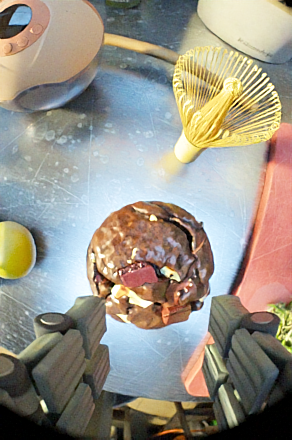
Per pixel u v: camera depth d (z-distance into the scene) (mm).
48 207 181
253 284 167
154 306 141
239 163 193
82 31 108
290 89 210
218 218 186
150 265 141
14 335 164
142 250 143
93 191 184
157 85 199
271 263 170
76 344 57
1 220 178
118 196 185
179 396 162
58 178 184
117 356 167
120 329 171
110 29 208
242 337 53
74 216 181
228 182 190
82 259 177
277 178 179
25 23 82
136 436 878
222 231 185
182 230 158
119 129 192
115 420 766
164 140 192
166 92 198
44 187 183
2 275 135
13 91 122
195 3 224
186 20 216
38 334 60
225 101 100
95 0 217
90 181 185
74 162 187
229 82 88
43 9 82
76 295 173
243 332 56
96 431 408
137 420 911
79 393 55
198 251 149
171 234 148
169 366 167
